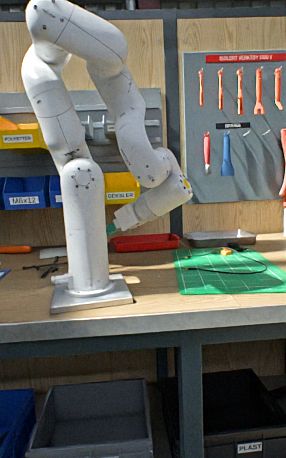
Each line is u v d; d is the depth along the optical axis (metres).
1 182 1.090
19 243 1.312
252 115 1.277
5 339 0.575
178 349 0.681
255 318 0.599
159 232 1.342
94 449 0.900
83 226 0.632
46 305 0.648
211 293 0.664
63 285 0.730
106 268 0.679
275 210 1.359
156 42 1.226
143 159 0.615
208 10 1.219
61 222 1.310
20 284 0.800
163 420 1.187
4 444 0.922
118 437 1.104
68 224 0.644
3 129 1.079
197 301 0.631
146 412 1.020
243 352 1.454
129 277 0.817
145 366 1.434
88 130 1.107
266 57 1.245
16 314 0.608
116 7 3.781
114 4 3.759
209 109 1.263
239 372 1.218
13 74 1.211
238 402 1.238
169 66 1.241
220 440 0.927
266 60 1.247
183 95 1.262
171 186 0.675
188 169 1.295
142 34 1.218
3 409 1.172
